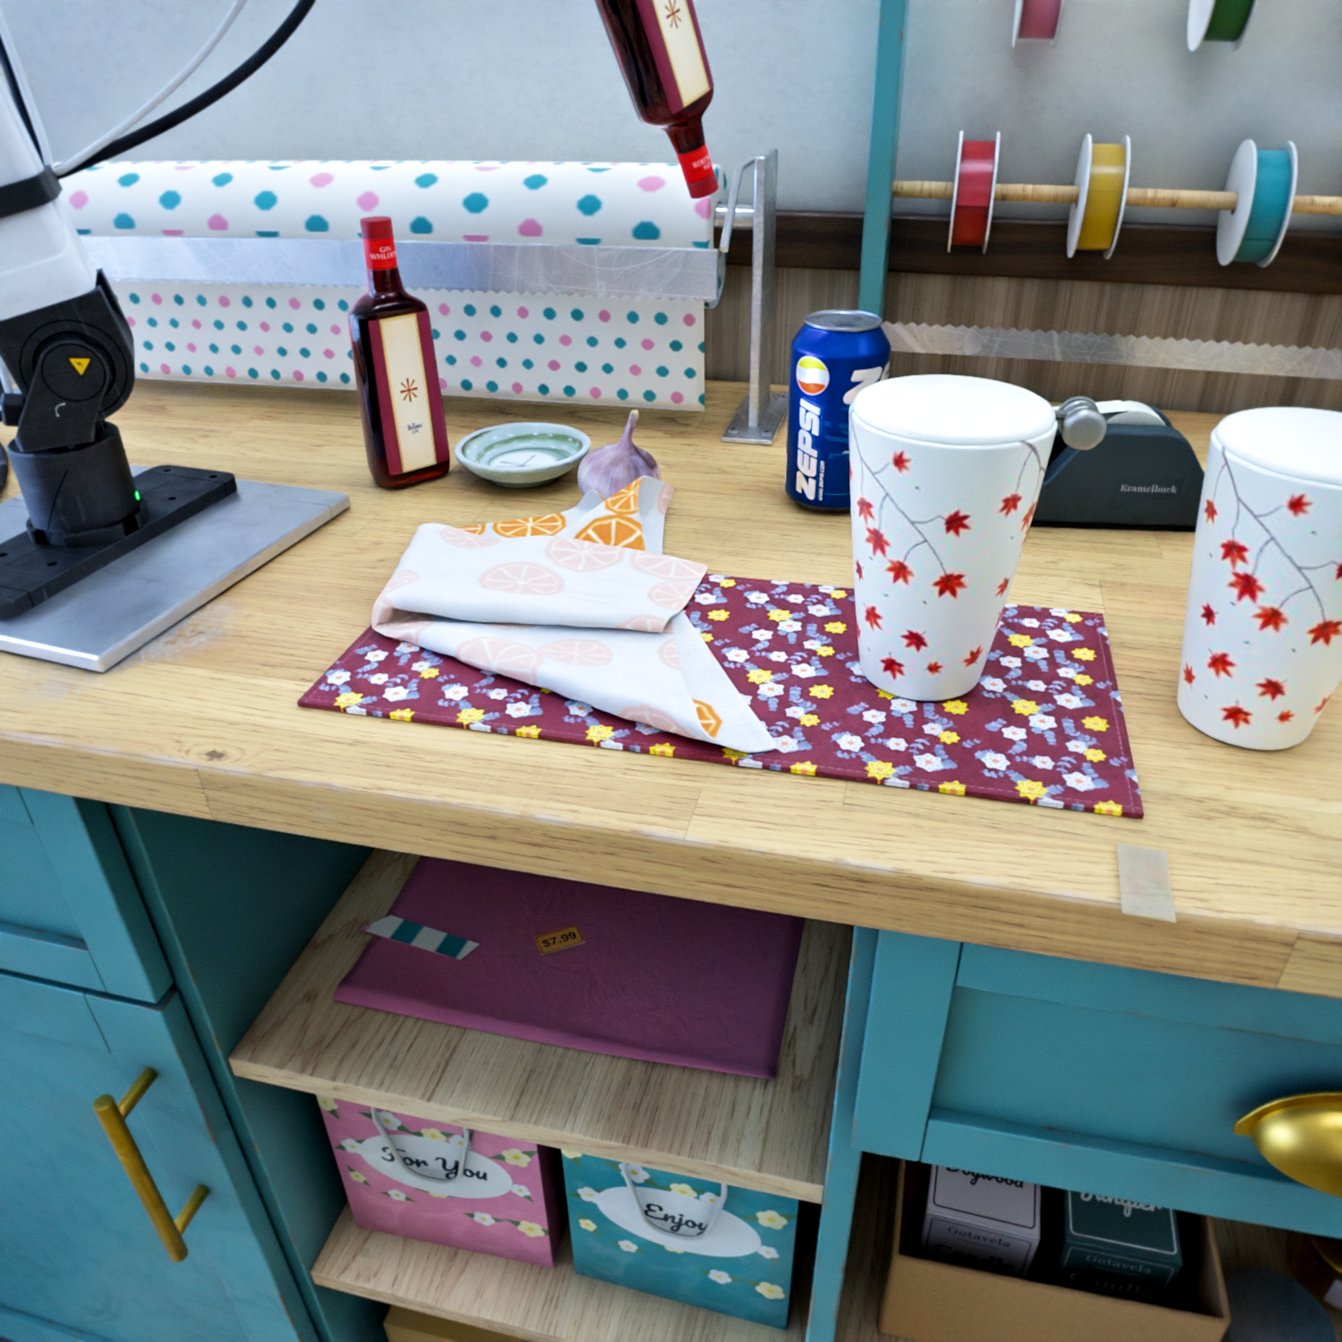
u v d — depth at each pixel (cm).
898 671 50.0
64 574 60.0
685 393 82.6
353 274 77.1
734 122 85.4
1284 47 74.1
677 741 48.3
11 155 52.9
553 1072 66.5
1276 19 73.3
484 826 45.4
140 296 89.0
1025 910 40.9
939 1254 73.2
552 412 88.6
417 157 92.7
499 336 83.6
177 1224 70.2
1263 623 43.7
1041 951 41.8
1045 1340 69.2
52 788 51.2
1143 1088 47.6
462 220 79.3
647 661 53.7
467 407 90.1
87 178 86.4
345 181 81.3
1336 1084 44.8
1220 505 43.5
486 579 60.0
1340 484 39.5
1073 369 88.8
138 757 48.5
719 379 96.5
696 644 55.3
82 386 57.9
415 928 76.9
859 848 42.5
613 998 71.4
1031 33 71.6
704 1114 63.8
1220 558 44.2
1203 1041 45.3
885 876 41.6
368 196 80.7
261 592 61.8
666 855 43.8
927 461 43.1
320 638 57.2
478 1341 89.0
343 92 91.2
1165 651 55.0
